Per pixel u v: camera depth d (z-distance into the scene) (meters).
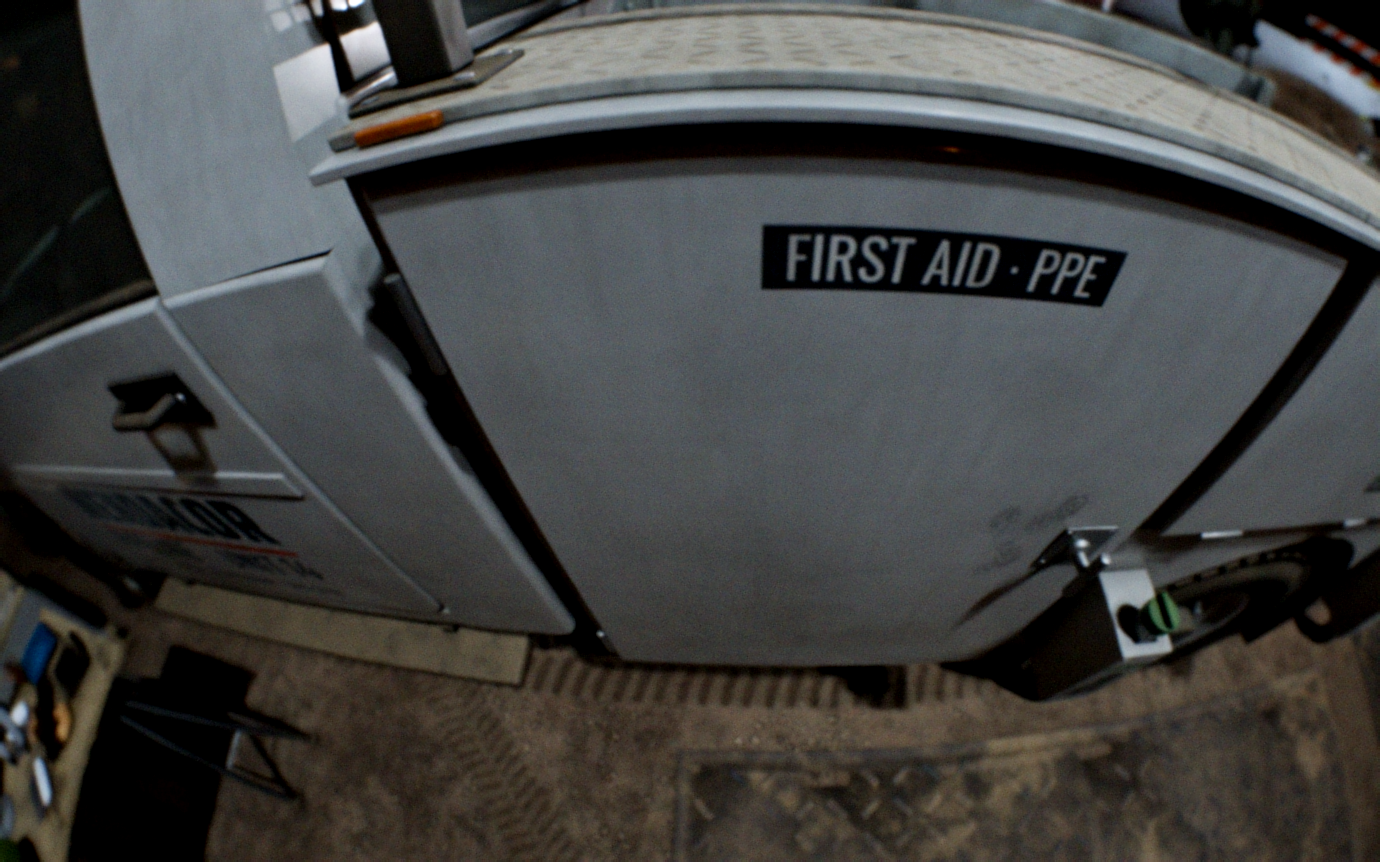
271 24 0.235
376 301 0.408
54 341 0.400
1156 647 0.565
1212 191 0.214
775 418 0.410
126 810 0.885
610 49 0.295
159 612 1.626
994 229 0.264
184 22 0.214
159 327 0.389
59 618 0.748
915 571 0.611
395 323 0.438
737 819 1.188
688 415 0.414
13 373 0.443
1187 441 0.384
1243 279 0.247
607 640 0.895
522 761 1.312
